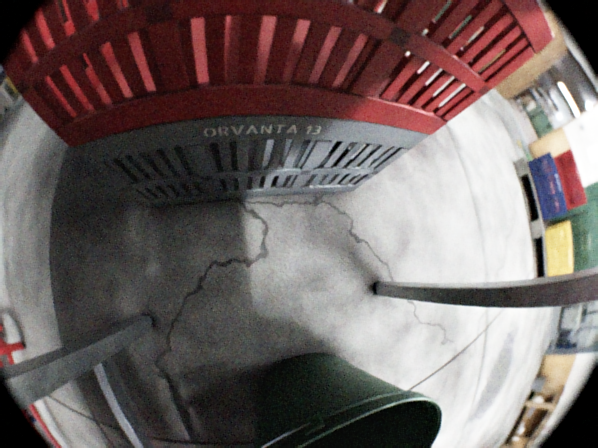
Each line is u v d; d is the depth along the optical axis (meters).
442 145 0.692
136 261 0.369
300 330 0.420
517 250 0.759
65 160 0.346
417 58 0.125
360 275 0.480
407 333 0.475
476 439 0.419
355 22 0.094
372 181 0.548
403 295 0.371
